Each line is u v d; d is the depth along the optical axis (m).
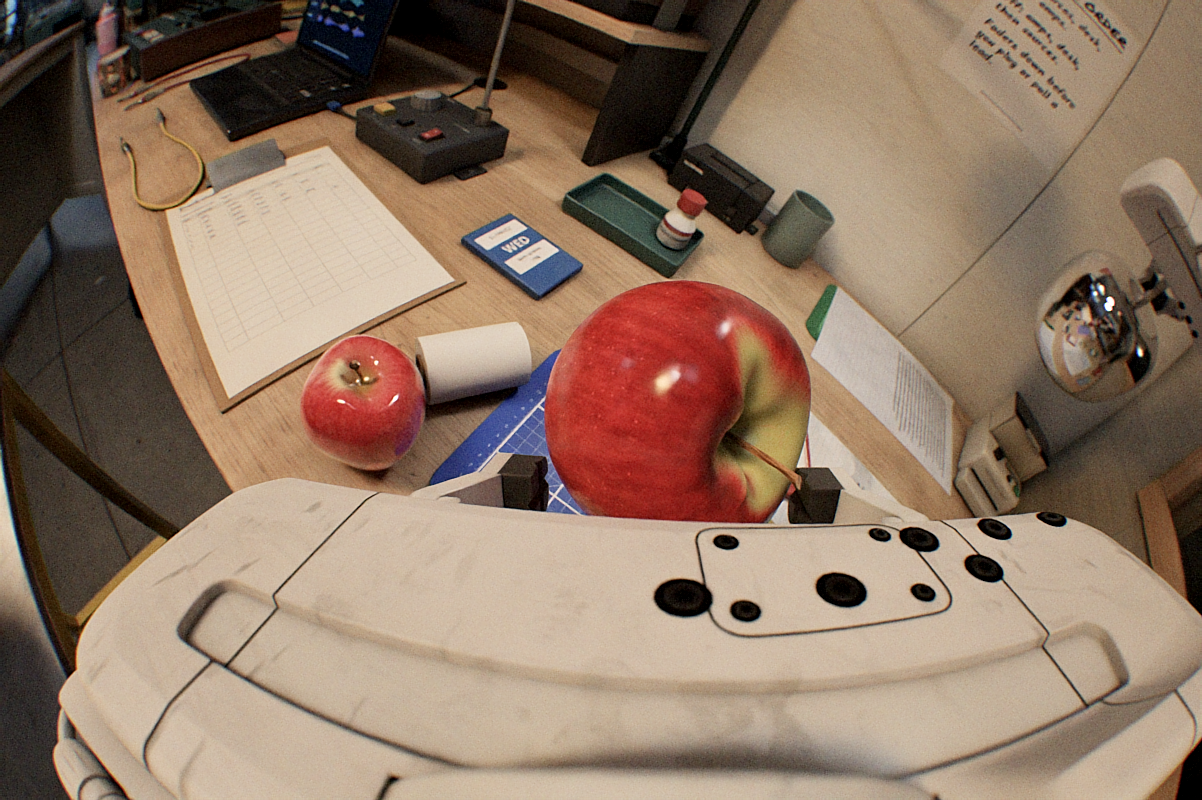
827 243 0.623
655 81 0.503
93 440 0.710
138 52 0.363
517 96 0.640
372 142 0.440
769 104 0.544
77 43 0.360
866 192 0.537
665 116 0.607
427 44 0.705
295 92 0.454
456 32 0.740
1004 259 0.446
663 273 0.472
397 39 0.693
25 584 0.121
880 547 0.065
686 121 0.588
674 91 0.563
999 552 0.057
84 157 0.711
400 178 0.435
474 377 0.294
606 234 0.475
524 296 0.395
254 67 0.472
